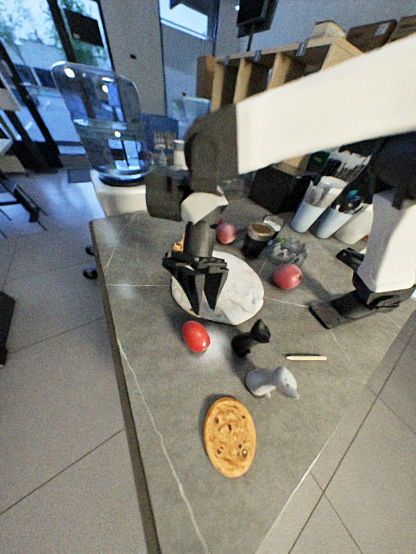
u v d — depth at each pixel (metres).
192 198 0.208
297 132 0.141
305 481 0.771
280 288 0.431
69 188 2.669
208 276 0.276
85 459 0.739
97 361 1.012
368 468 0.826
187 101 3.563
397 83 0.112
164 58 2.950
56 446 0.756
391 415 0.997
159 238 0.523
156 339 0.301
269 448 0.219
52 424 0.803
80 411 0.847
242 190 0.983
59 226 1.925
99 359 1.021
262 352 0.307
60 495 0.667
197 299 0.227
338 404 0.263
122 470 0.730
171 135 1.569
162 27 2.696
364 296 0.312
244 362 0.291
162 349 0.290
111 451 0.765
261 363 0.293
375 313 0.396
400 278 0.253
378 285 0.271
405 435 0.937
